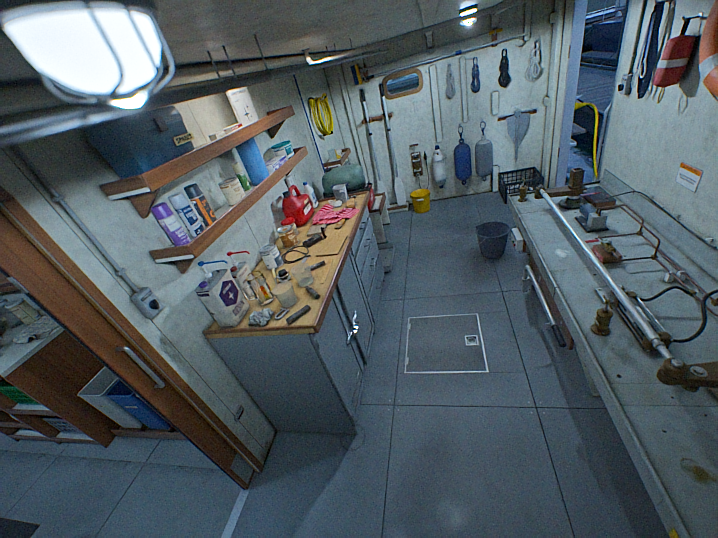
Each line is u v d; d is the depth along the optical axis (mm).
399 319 2614
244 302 1592
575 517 1353
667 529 880
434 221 3874
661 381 1061
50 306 997
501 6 1421
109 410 2158
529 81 3387
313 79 3292
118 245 1181
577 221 2105
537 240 2041
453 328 2390
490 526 1397
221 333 1502
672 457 966
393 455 1744
